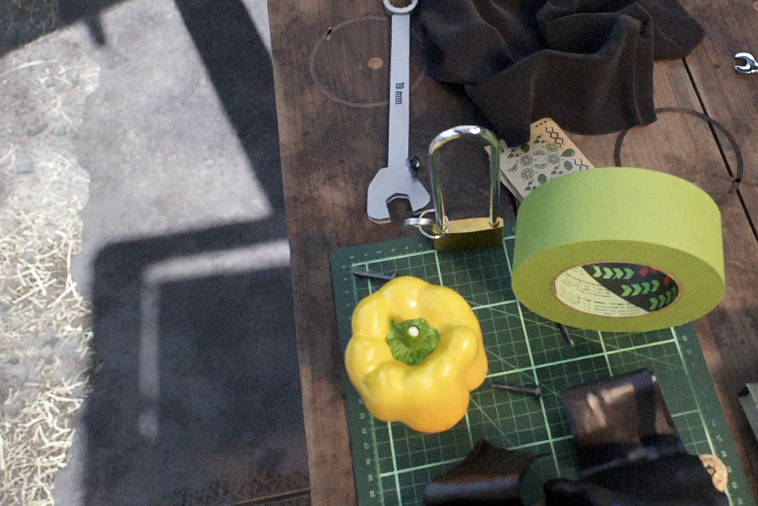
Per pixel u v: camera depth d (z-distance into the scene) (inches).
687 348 22.24
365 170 25.11
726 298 23.14
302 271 23.36
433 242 23.76
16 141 66.45
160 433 54.83
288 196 24.61
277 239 62.31
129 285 60.23
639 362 22.02
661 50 27.14
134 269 60.88
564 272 19.63
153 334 58.34
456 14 26.52
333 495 20.30
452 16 26.58
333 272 23.24
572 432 20.20
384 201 24.26
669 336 22.41
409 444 20.84
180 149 66.32
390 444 20.83
